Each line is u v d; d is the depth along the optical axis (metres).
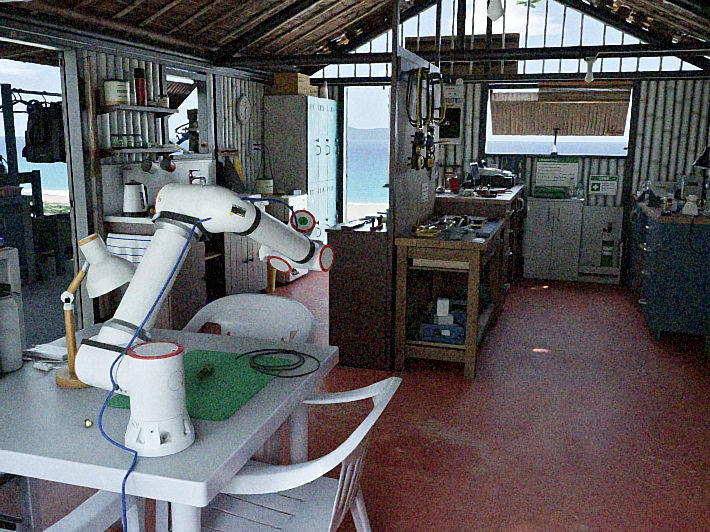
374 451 2.931
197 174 5.418
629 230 6.390
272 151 6.580
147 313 1.498
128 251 4.272
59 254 6.509
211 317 2.561
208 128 5.560
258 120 6.479
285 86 6.458
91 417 1.560
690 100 6.167
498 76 6.649
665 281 4.538
